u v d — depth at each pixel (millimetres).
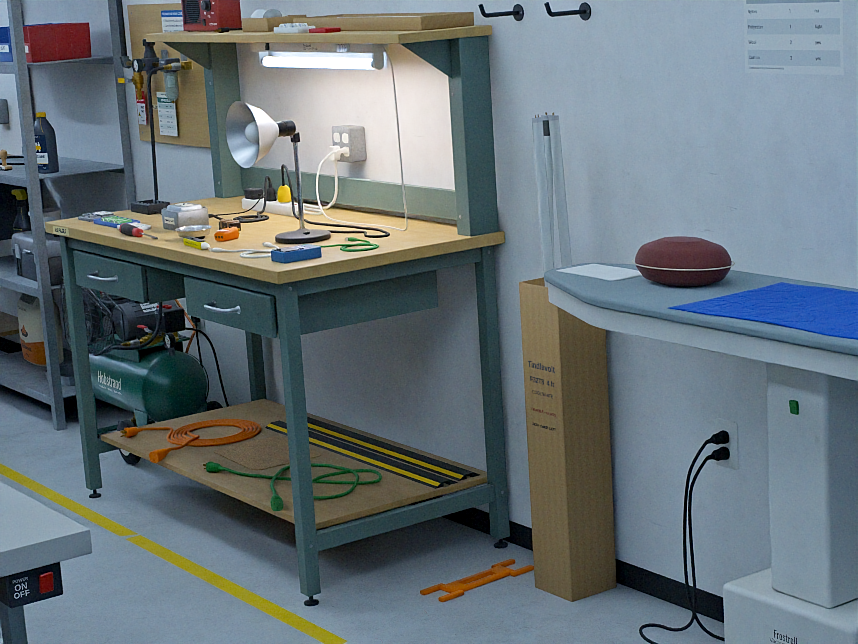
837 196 3697
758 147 3859
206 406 5988
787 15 3724
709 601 4237
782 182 3818
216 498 5456
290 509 4641
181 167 6122
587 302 3742
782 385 3454
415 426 5179
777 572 3554
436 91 4809
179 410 5868
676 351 4190
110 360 6058
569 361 4295
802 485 3455
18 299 7577
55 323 6891
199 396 5909
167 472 5772
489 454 4789
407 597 4511
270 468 5029
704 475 4183
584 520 4392
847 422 3411
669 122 4077
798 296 3581
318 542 4484
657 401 4277
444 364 5001
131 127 6391
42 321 6329
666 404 4252
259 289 4430
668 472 4288
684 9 3974
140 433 5502
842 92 3638
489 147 4594
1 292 7727
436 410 5074
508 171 4606
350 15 5023
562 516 4376
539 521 4459
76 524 2791
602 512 4424
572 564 4388
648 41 4088
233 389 6085
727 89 3906
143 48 6166
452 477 4822
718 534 4178
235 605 4532
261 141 4523
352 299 4529
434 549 4861
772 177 3840
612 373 4398
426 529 5035
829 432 3385
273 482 4861
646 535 4397
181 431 5461
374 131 5092
